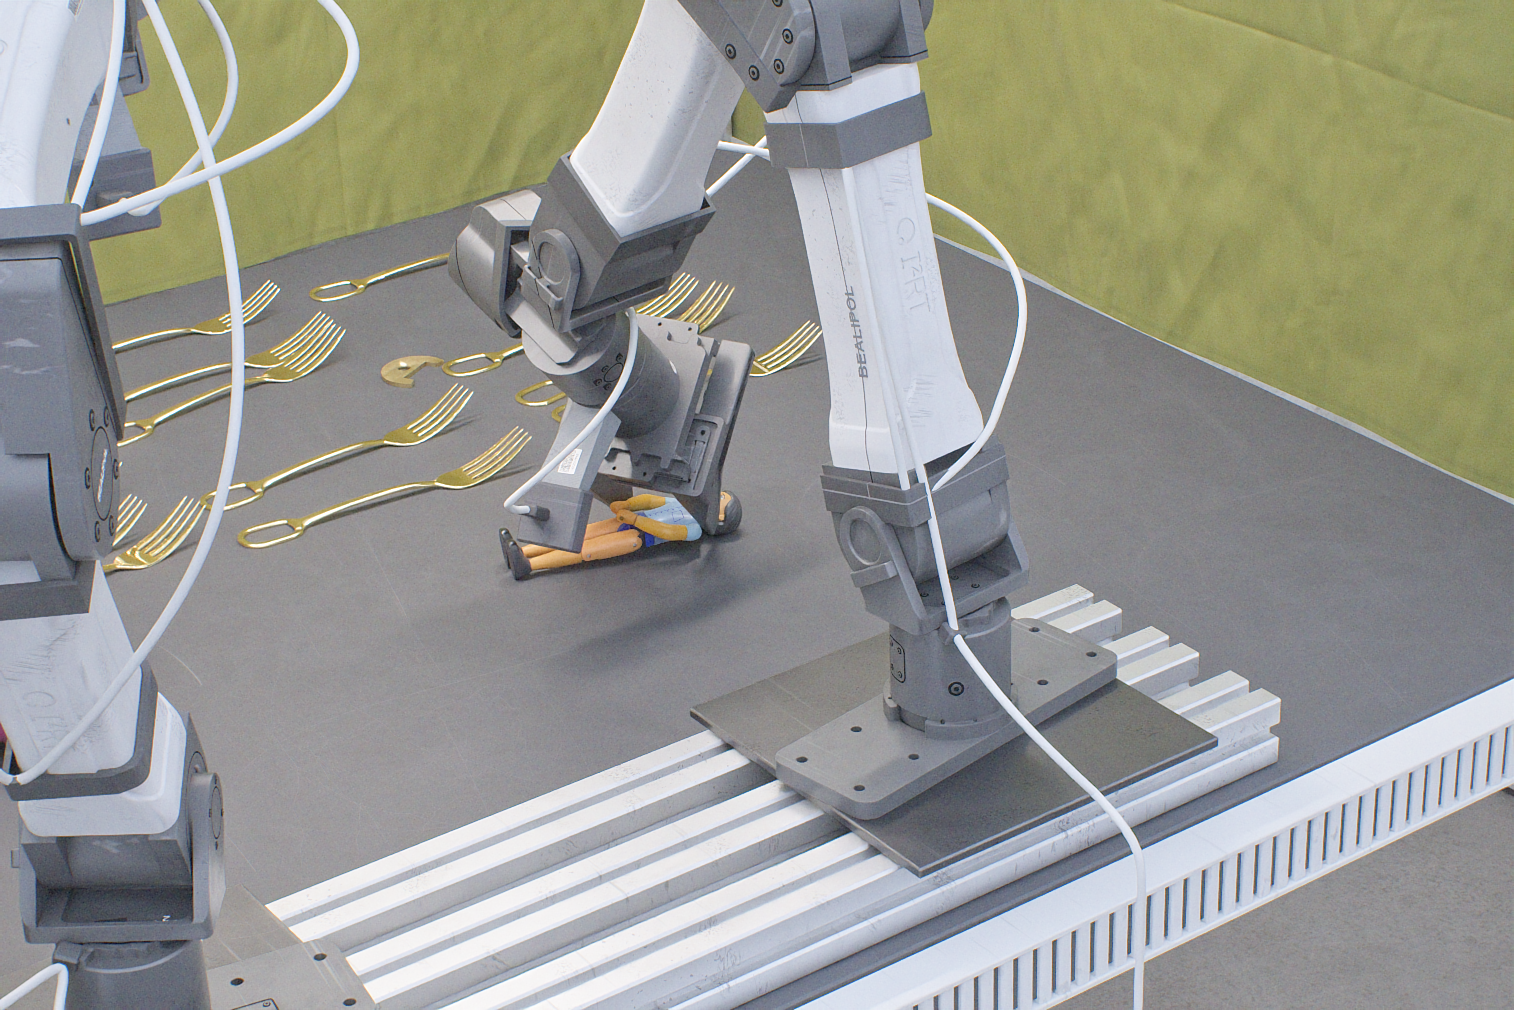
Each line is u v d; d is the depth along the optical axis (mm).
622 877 1519
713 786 1603
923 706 1592
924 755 1580
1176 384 2098
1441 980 2952
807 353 2163
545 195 1691
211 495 1992
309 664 1797
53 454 1103
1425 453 1983
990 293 2246
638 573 1883
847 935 1515
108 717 1242
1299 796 1644
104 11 1226
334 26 2311
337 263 2336
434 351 2186
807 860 1527
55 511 1117
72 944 1341
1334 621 1804
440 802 1661
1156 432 2034
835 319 1552
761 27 1487
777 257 2319
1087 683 1645
